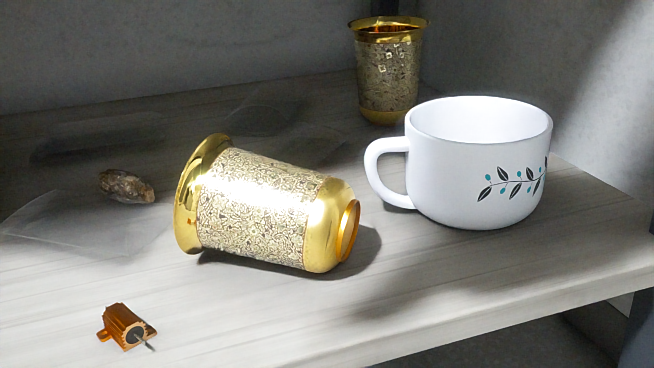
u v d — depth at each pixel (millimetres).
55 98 786
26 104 778
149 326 360
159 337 354
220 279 405
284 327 356
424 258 416
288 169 391
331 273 405
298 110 721
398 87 624
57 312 381
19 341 357
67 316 376
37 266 431
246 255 398
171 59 814
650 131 522
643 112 526
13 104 773
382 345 349
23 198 534
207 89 821
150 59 805
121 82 805
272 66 864
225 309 375
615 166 569
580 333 660
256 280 402
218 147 405
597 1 554
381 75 618
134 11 774
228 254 433
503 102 484
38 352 347
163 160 599
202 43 818
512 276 392
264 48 849
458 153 406
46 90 779
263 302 379
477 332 371
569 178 519
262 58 854
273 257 386
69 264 431
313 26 859
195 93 806
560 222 452
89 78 790
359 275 401
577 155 617
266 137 644
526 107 468
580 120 603
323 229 367
